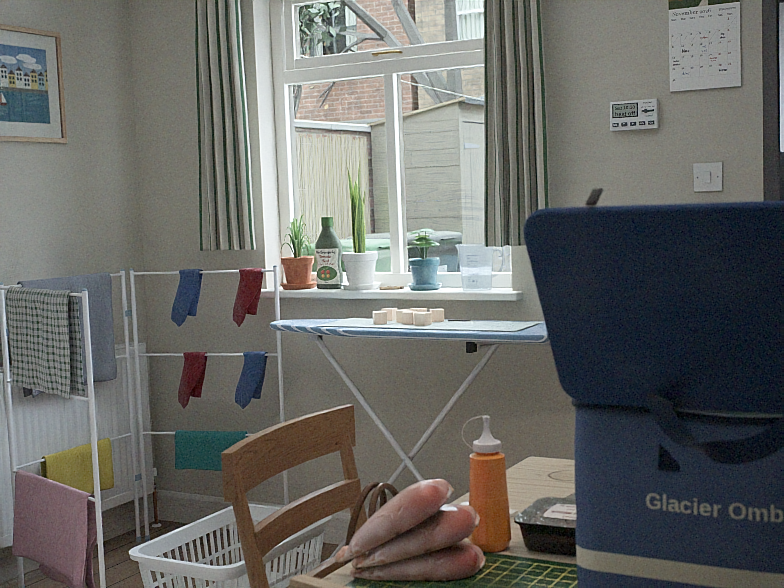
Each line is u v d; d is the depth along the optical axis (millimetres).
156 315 4459
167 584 3407
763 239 1053
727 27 3275
